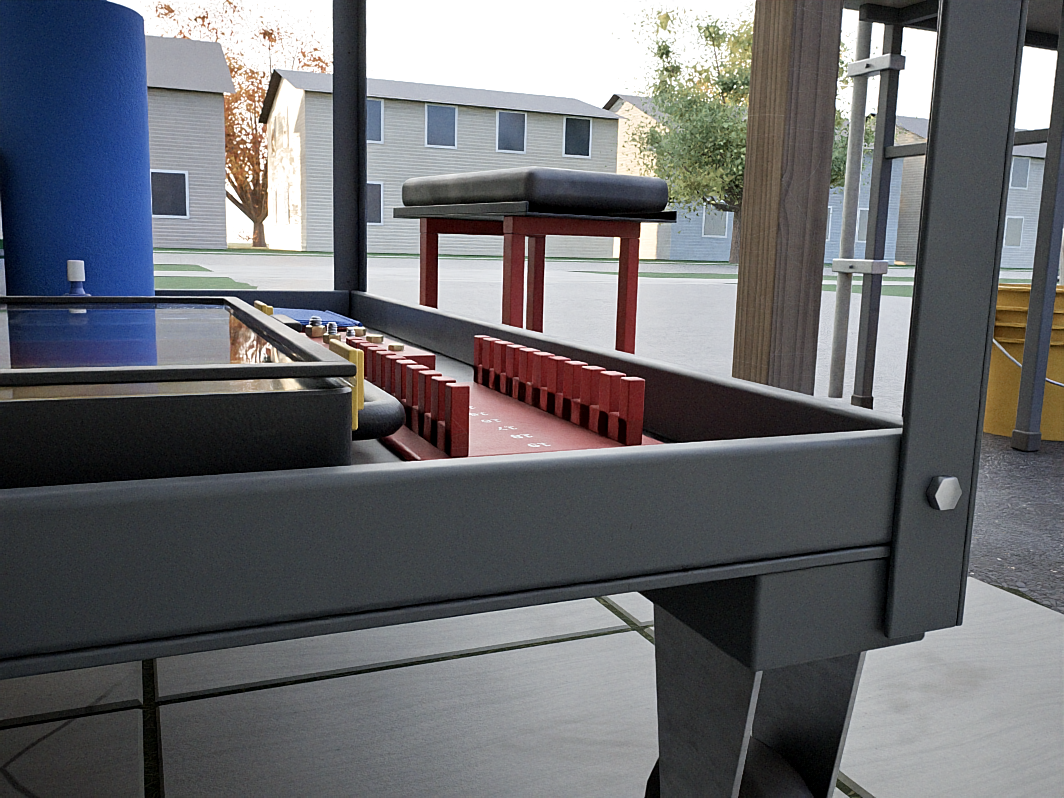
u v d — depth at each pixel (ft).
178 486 0.659
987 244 0.911
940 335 0.905
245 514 0.675
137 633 0.658
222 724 1.756
